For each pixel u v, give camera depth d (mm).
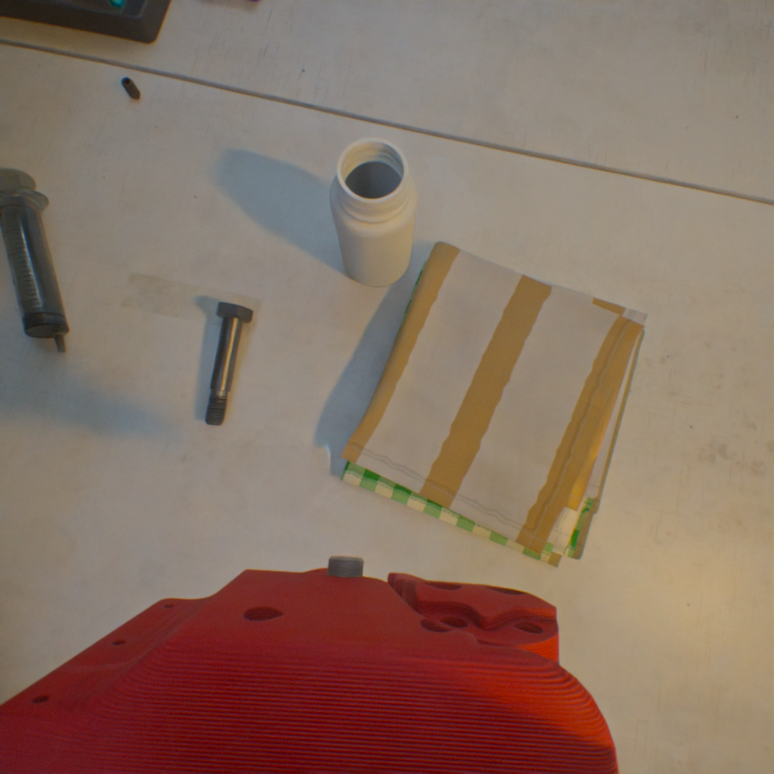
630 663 241
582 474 246
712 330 274
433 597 57
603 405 252
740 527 255
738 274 281
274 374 264
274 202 283
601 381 254
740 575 250
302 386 263
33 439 255
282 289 273
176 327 268
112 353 264
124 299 270
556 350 257
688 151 295
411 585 66
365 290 274
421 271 268
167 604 68
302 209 283
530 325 259
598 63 305
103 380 261
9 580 241
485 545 250
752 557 252
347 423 260
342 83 299
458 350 256
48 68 296
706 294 278
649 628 244
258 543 247
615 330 257
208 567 245
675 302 277
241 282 273
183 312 269
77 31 302
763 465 261
